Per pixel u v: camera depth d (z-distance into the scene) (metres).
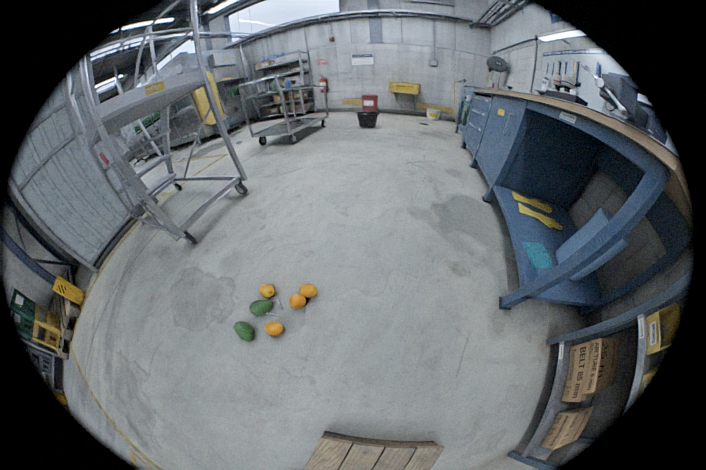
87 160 0.448
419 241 0.914
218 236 1.011
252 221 1.077
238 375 0.509
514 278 0.724
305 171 1.451
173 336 0.589
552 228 0.710
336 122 2.710
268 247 0.934
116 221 1.011
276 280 0.805
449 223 0.988
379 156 1.593
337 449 0.256
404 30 1.362
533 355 0.451
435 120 2.958
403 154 1.625
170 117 2.209
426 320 0.652
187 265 0.874
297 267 0.848
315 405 0.444
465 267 0.796
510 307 0.622
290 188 1.288
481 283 0.732
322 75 2.803
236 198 1.267
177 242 1.003
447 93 2.519
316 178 1.358
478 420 0.312
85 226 0.664
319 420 0.397
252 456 0.220
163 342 0.557
